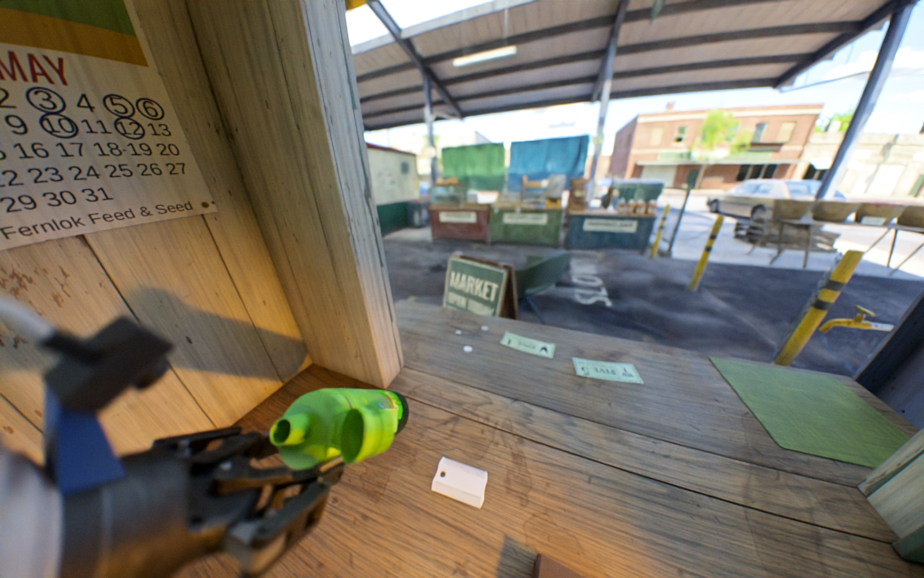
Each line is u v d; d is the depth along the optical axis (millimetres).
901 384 533
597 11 4792
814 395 484
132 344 93
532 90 7595
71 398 78
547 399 522
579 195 4413
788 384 517
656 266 3738
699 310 2465
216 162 410
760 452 391
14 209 232
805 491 331
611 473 381
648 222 4037
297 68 314
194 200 388
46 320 263
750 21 4569
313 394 222
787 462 372
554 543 306
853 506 304
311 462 195
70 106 257
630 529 314
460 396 537
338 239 418
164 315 371
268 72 333
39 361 260
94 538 79
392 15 5176
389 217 6696
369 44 5935
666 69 6234
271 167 410
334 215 398
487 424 472
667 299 2716
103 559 79
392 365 582
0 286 229
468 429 464
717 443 412
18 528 62
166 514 101
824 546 273
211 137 398
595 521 325
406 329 794
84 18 252
